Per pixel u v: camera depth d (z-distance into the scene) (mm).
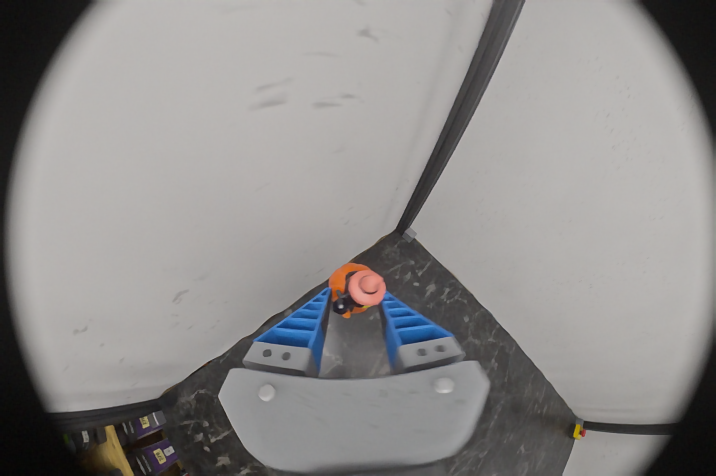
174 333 120
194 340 166
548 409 210
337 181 198
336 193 215
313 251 282
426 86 156
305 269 313
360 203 292
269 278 237
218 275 143
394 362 67
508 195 266
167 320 102
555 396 235
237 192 110
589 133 83
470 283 481
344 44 71
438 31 87
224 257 139
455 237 445
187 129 51
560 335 240
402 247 565
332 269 431
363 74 104
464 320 435
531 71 104
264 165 112
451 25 83
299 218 194
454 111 231
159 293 86
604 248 117
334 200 223
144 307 71
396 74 122
